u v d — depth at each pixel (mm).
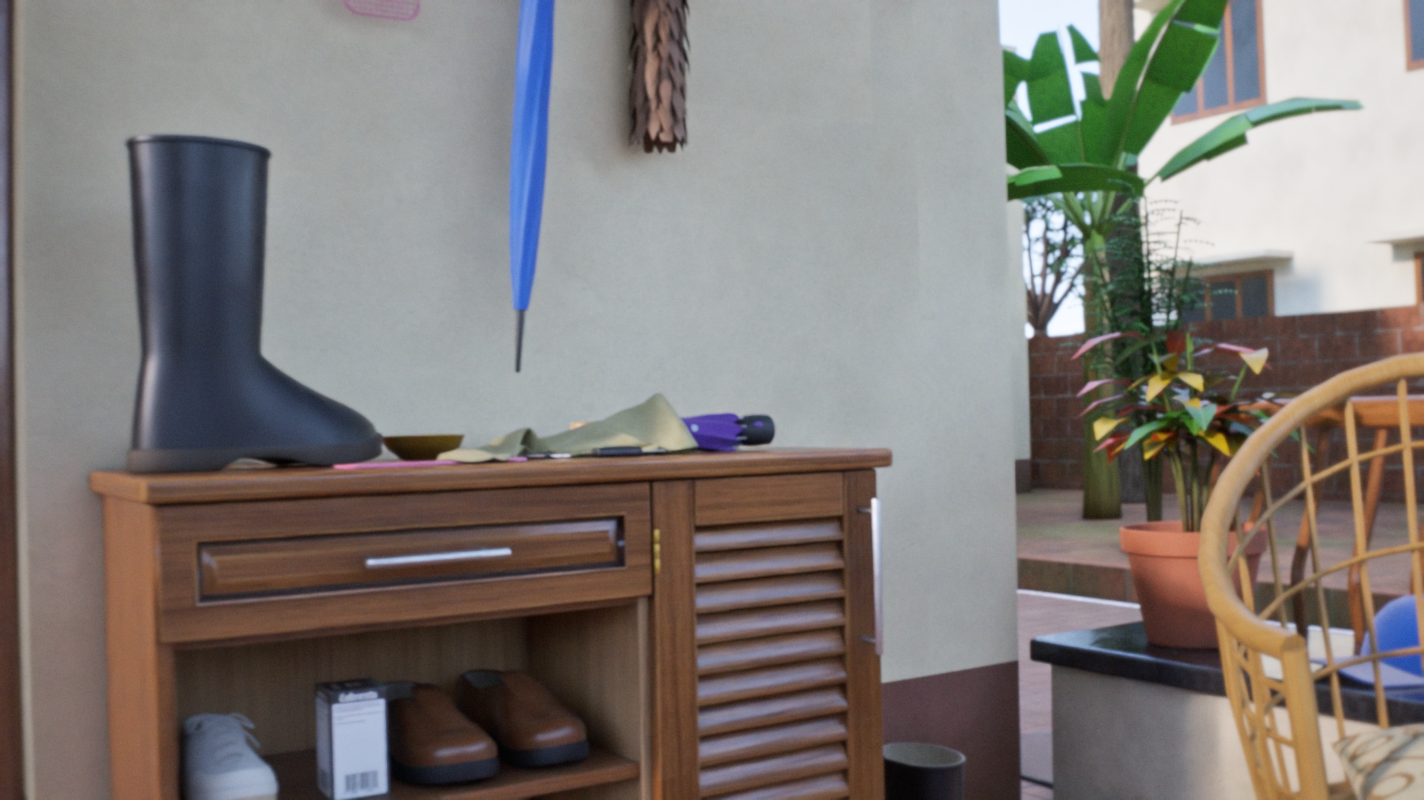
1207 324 10549
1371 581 5270
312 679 1636
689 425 1690
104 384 1525
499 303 1791
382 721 1420
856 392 2110
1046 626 5226
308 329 1654
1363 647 1891
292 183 1648
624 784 1570
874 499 1655
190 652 1560
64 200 1507
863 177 2129
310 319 1656
